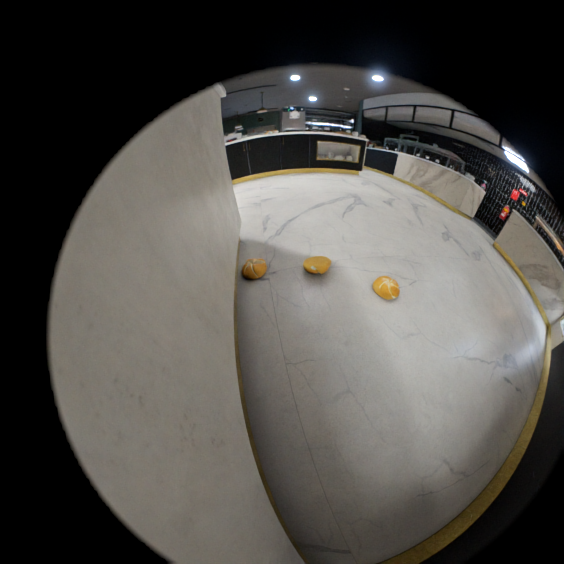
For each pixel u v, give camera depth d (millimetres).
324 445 347
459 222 1452
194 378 167
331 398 404
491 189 1170
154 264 109
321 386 418
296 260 648
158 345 113
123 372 60
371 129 2242
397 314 535
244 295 553
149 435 65
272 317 511
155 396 91
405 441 345
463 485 235
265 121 2484
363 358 457
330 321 510
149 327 102
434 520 185
